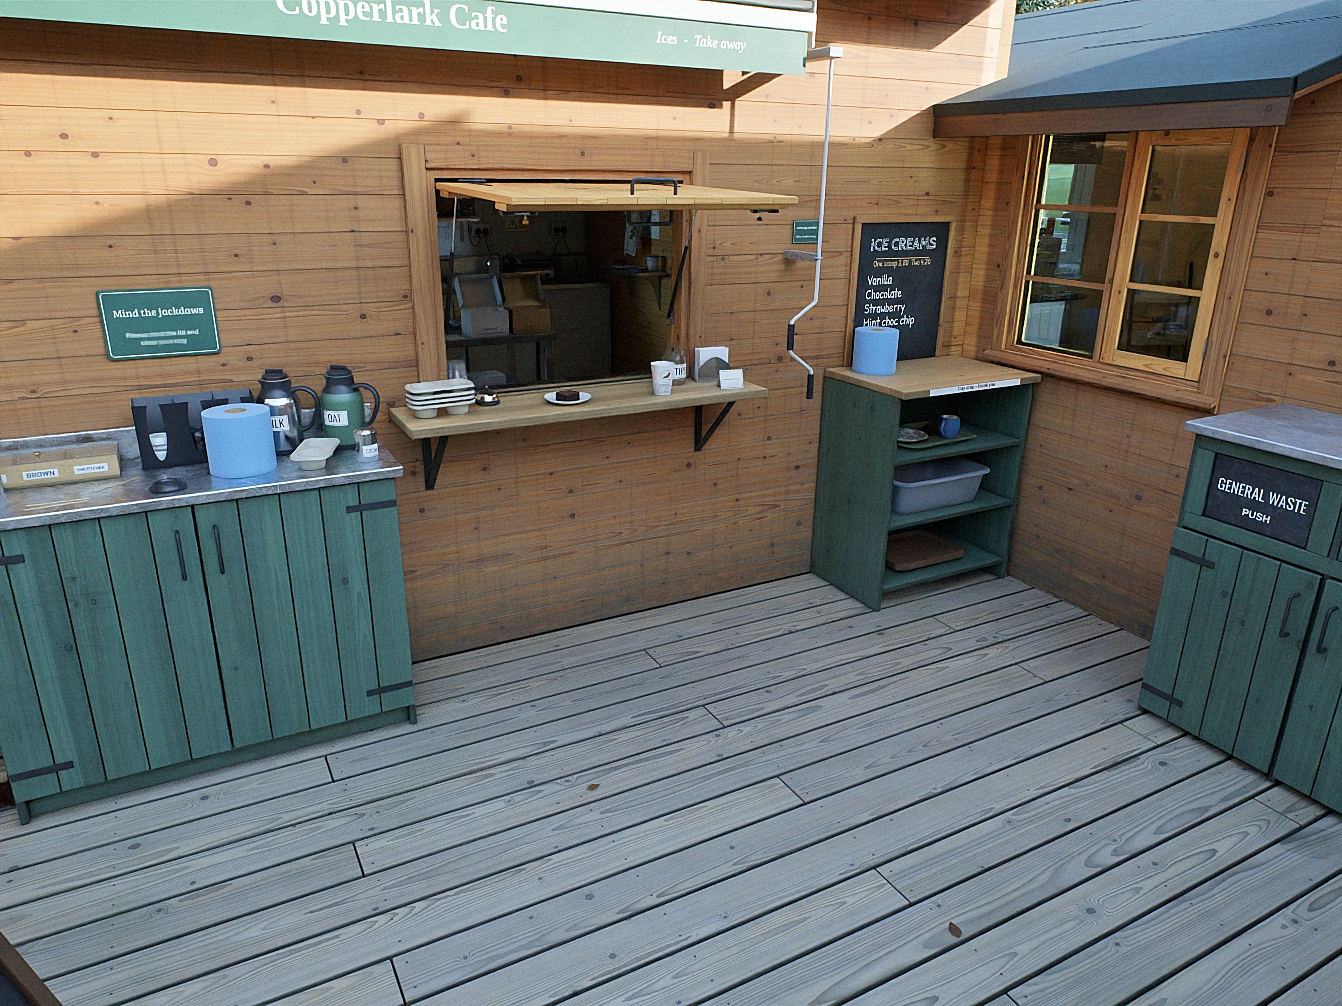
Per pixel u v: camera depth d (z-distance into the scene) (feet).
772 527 13.393
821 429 13.220
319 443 9.327
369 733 9.847
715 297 11.785
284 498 8.588
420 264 9.848
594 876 7.889
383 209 9.568
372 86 9.177
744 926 7.384
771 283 12.128
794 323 12.498
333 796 8.852
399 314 9.963
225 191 8.841
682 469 12.334
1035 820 8.649
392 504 9.093
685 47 10.024
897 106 12.246
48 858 8.015
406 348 10.108
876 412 12.128
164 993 6.719
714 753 9.585
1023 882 7.883
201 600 8.505
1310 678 8.698
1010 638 12.076
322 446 9.070
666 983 6.855
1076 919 7.499
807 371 12.848
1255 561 8.988
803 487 13.449
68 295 8.490
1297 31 10.484
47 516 7.662
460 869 7.948
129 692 8.443
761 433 12.787
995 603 13.043
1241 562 9.111
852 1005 6.695
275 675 9.053
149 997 6.685
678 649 11.668
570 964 7.010
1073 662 11.481
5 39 7.745
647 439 11.932
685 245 11.097
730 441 12.575
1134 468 11.887
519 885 7.779
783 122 11.501
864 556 12.792
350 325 9.755
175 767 9.014
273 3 8.105
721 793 8.977
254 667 8.929
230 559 8.520
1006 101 11.459
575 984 6.838
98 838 8.258
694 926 7.379
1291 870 8.062
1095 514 12.503
